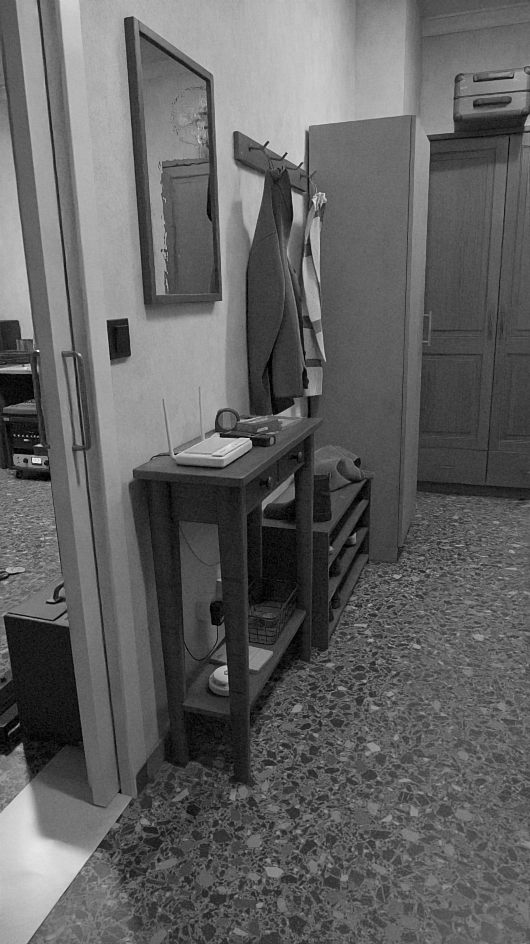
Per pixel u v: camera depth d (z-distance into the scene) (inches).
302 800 63.20
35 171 46.98
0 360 197.11
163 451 65.26
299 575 83.66
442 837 58.46
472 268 139.84
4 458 188.11
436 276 142.73
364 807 62.14
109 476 55.36
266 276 79.76
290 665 86.21
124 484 58.64
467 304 142.13
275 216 79.69
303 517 81.13
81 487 55.10
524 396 143.23
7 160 196.67
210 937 49.81
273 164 88.01
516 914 50.99
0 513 150.04
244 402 85.74
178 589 62.87
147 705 65.68
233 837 59.06
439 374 148.13
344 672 84.32
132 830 60.09
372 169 101.13
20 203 50.35
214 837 59.11
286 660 87.41
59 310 50.70
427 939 49.22
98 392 52.95
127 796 64.12
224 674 68.45
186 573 72.35
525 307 138.38
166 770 67.64
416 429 126.74
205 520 59.03
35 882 54.78
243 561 59.29
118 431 57.08
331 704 77.84
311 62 103.61
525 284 137.19
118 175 54.30
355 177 102.29
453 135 134.04
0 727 71.58
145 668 64.76
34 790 65.15
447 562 117.31
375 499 115.54
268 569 89.56
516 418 145.03
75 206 48.84
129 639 60.44
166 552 60.74
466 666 84.93
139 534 61.82
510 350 141.62
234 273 79.51
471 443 149.78
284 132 93.51
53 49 46.28
